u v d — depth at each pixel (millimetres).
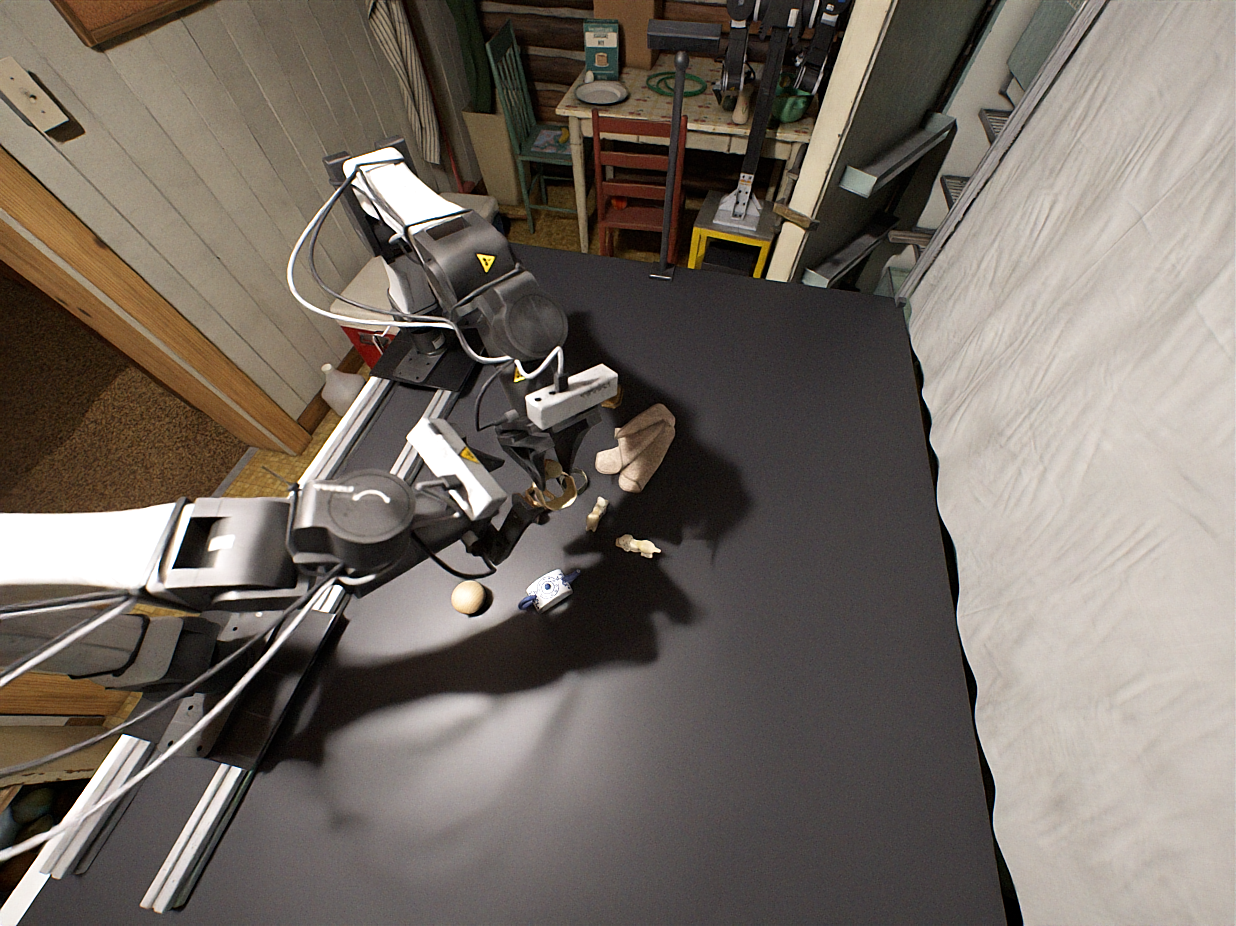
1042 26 1090
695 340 1002
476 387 921
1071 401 563
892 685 637
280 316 1706
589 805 561
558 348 363
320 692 624
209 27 1311
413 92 2048
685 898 517
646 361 966
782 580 715
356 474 306
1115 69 596
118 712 1392
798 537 755
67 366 2148
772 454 843
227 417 1701
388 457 829
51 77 1031
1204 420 424
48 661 385
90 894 513
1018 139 781
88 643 402
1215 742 364
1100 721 455
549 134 2511
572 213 2898
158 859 529
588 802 562
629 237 2764
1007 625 592
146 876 521
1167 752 396
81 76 1076
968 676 825
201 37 1296
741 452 844
